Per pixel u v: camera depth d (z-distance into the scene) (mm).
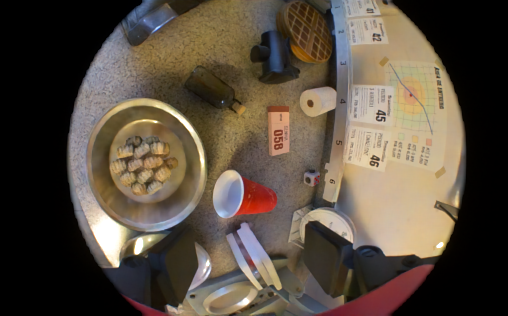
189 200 203
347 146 280
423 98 227
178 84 186
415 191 272
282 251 445
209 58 201
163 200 206
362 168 414
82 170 107
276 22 243
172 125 185
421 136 252
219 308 311
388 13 200
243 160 285
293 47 260
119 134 147
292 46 259
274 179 343
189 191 209
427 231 219
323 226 74
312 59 282
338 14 218
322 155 440
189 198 205
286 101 313
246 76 247
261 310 464
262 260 215
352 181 445
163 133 190
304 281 513
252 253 235
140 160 154
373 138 238
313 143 400
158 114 163
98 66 90
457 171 154
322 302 518
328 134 414
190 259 64
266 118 294
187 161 218
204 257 236
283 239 428
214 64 209
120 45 103
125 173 143
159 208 194
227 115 246
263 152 308
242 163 285
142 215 169
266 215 356
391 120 207
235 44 217
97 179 114
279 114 295
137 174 160
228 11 185
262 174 320
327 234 63
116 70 117
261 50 203
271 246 402
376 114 227
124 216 142
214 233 280
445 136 187
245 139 277
